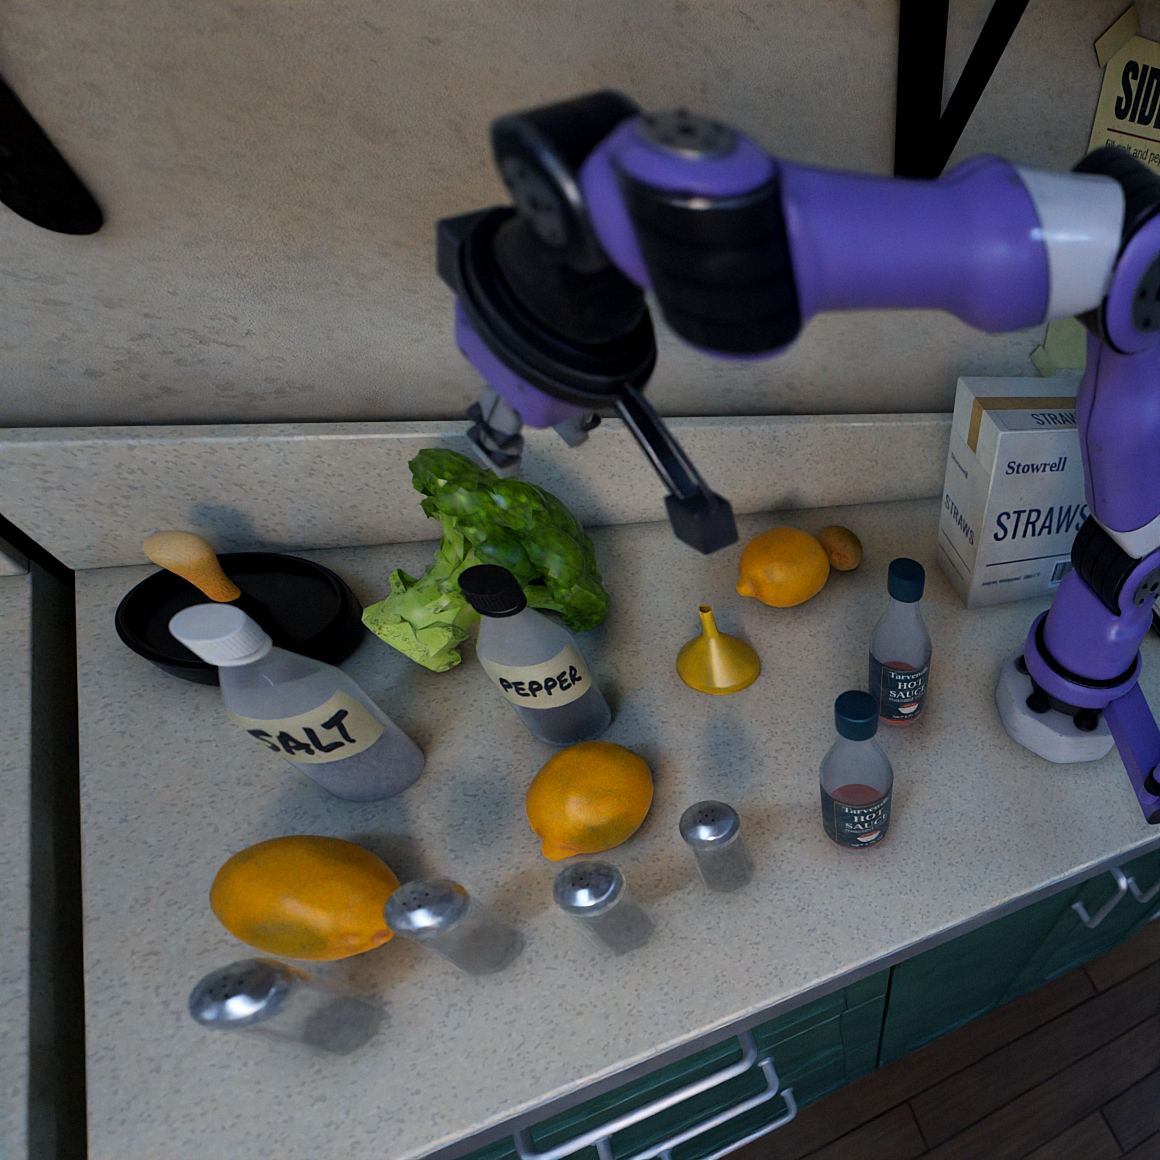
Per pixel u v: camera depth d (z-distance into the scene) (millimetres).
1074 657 586
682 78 473
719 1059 617
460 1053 419
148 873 419
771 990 490
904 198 233
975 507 658
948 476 683
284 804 460
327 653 505
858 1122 1251
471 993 436
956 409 626
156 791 442
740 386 658
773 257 212
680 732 574
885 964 551
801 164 217
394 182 448
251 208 428
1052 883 610
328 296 475
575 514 640
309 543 554
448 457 473
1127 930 1362
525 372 271
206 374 477
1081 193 270
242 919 372
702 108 490
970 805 622
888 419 726
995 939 814
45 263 407
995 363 773
